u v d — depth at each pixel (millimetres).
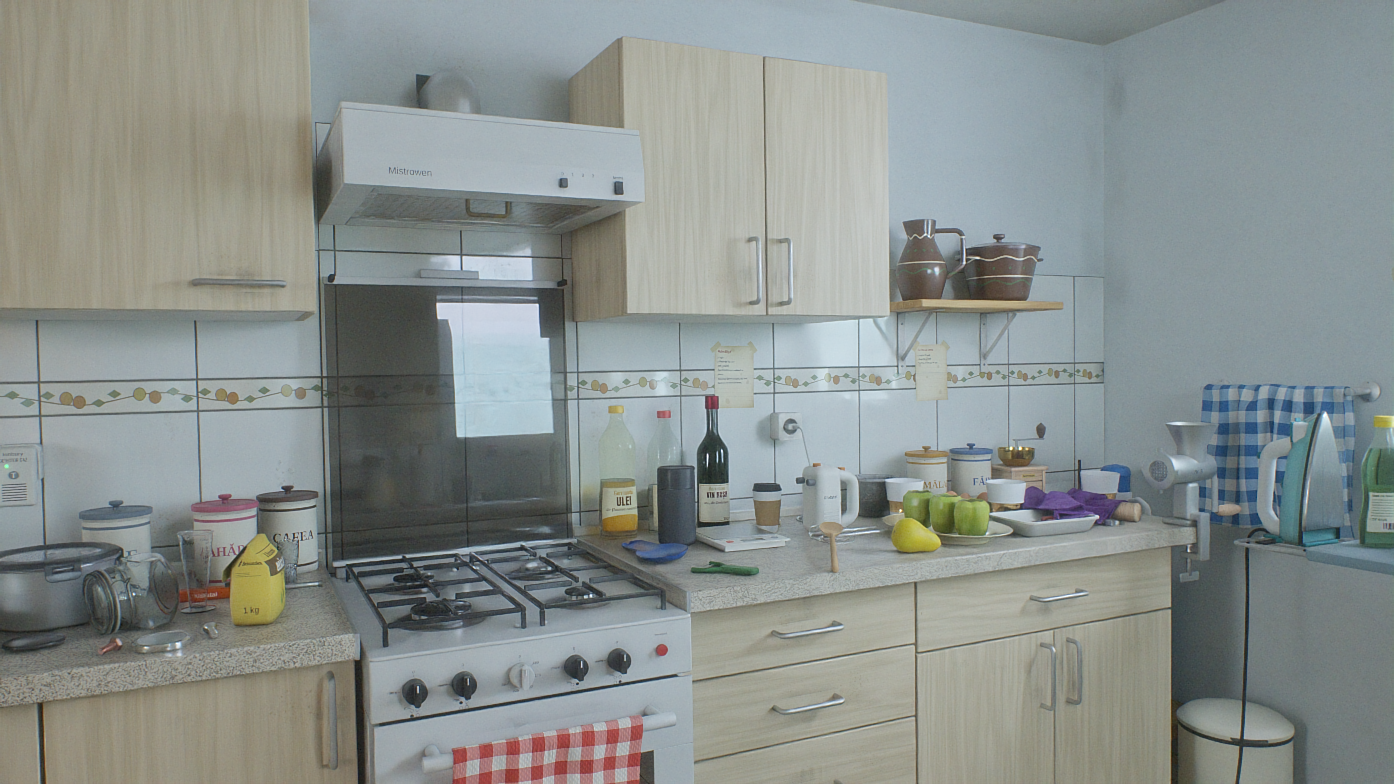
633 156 1703
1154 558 2157
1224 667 2533
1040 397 2748
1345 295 2233
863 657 1820
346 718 1422
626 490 2086
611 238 1915
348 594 1750
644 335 2220
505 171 1598
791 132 2007
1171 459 2120
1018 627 1986
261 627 1429
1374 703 2199
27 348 1710
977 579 1937
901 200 2524
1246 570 2095
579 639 1497
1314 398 2221
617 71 1863
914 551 1898
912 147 2536
